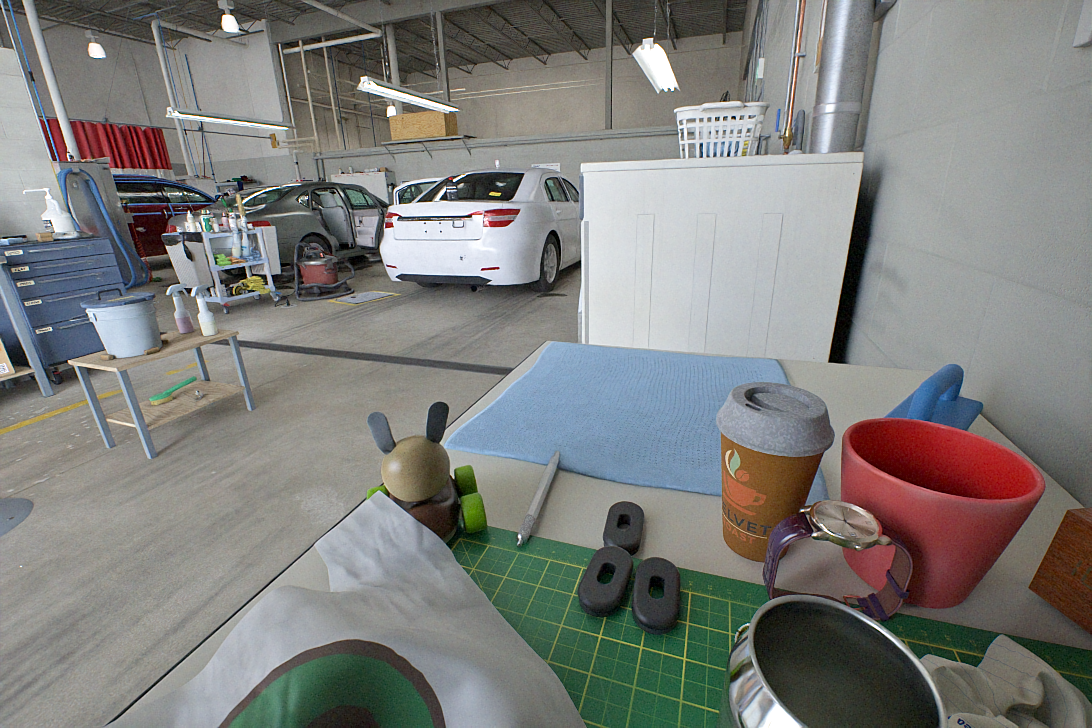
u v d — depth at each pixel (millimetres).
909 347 778
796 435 291
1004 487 294
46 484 1949
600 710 240
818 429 293
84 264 3082
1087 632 272
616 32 14588
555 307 4786
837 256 990
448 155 11961
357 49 15363
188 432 2382
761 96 4392
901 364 805
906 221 833
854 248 1134
